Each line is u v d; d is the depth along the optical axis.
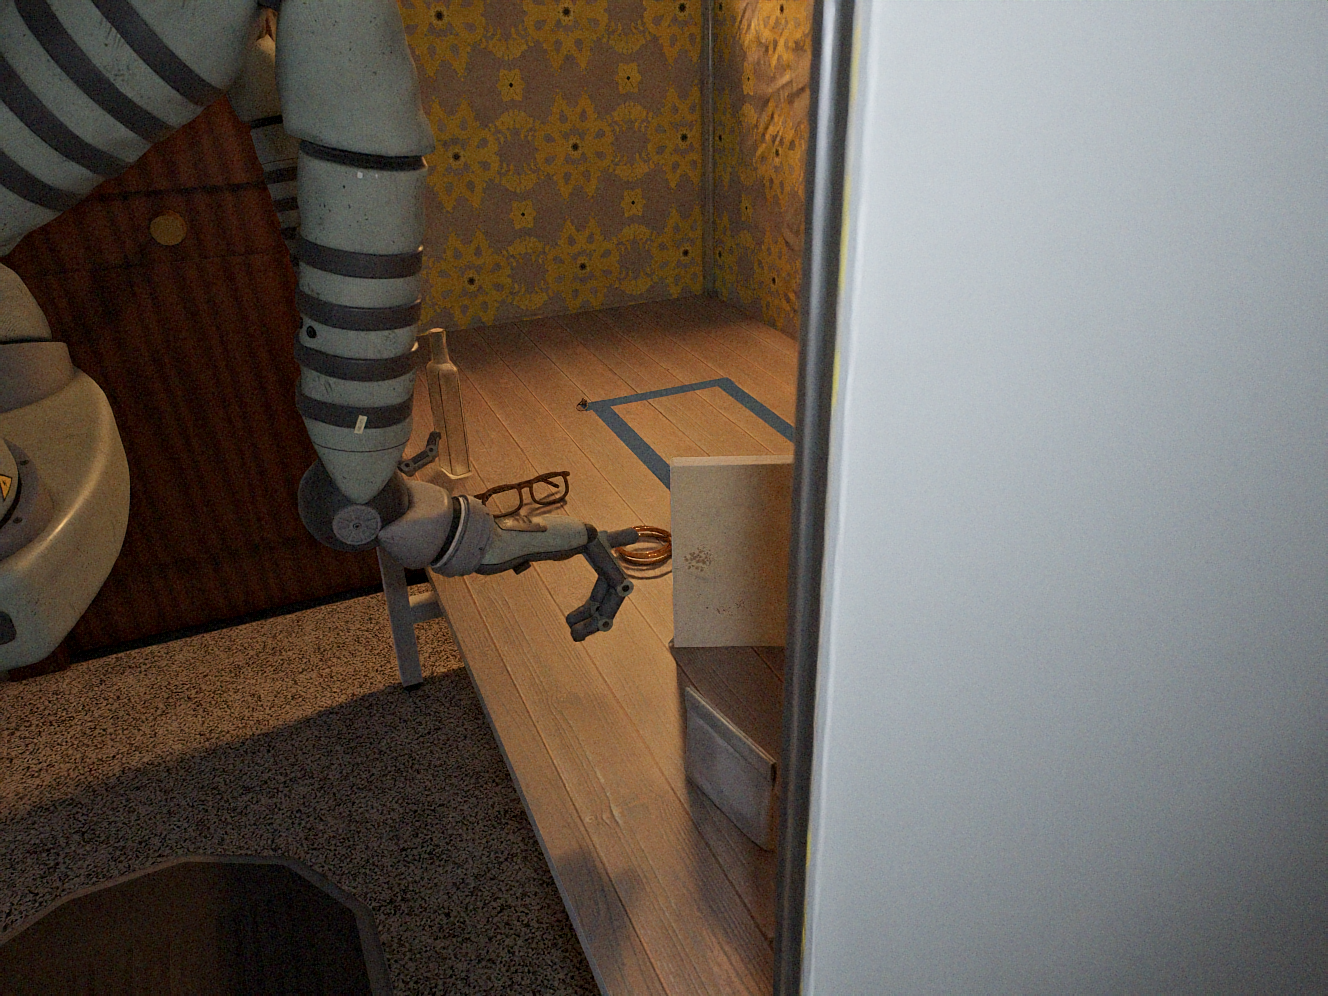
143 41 0.533
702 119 2.008
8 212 0.573
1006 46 0.218
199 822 1.906
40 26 0.525
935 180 0.225
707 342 1.889
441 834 1.862
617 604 0.861
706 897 0.748
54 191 0.575
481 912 1.705
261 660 2.356
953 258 0.237
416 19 1.730
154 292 2.133
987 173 0.230
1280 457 0.324
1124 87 0.236
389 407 0.673
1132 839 0.391
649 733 0.911
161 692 2.259
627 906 0.742
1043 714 0.331
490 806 1.921
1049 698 0.329
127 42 0.532
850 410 0.243
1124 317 0.268
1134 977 0.443
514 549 0.782
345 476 0.685
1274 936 0.486
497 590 1.131
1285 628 0.371
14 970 1.334
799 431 0.268
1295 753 0.416
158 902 1.422
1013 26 0.217
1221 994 0.489
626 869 0.773
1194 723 0.373
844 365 0.240
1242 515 0.329
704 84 1.970
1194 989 0.474
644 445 1.475
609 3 1.849
